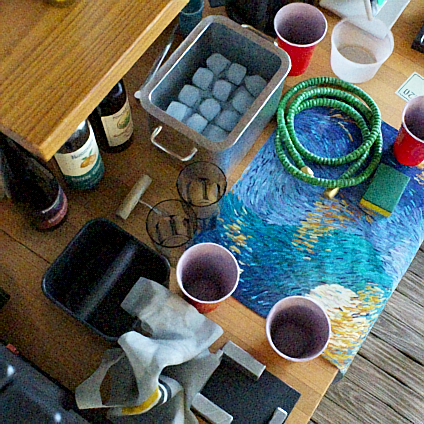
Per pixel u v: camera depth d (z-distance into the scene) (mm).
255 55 1081
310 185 1121
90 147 983
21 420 648
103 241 1038
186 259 956
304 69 1196
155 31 723
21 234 1072
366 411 1865
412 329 1961
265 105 1043
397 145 1111
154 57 1215
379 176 1105
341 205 1108
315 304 921
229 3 1245
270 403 975
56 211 1023
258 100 1010
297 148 1131
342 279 1057
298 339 1012
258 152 1143
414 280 2022
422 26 1224
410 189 1123
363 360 1921
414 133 1149
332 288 1050
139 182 1091
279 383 987
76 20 704
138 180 1096
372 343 1941
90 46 692
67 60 684
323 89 1174
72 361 995
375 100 1193
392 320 1970
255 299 1040
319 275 1058
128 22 706
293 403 976
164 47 1198
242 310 1033
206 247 957
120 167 1125
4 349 846
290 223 1092
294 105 1148
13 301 1028
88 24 703
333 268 1064
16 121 654
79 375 987
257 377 948
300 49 1109
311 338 995
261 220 1093
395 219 1100
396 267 1067
